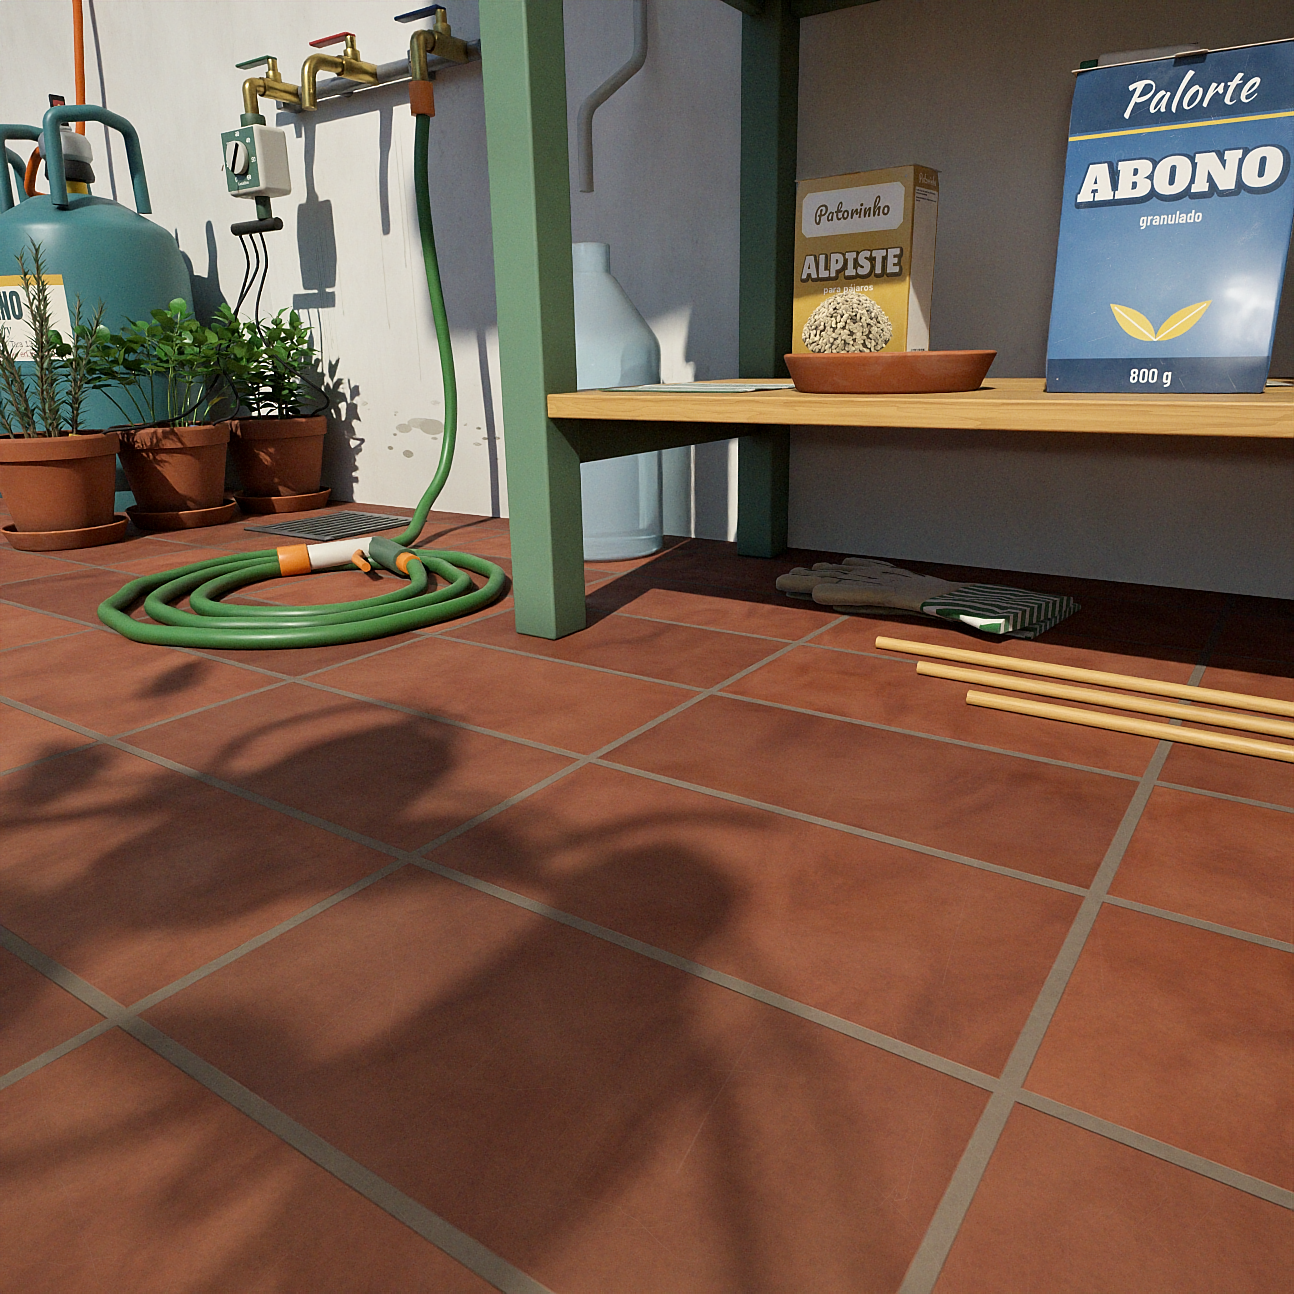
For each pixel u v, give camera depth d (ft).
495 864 1.512
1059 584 3.198
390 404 4.971
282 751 1.963
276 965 1.271
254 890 1.452
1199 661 2.403
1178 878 1.434
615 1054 1.098
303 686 2.350
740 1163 0.947
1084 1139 0.968
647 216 3.872
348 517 4.762
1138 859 1.489
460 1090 1.049
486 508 4.771
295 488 5.003
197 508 4.601
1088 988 1.194
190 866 1.524
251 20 4.850
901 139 3.261
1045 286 3.125
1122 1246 0.853
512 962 1.268
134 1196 0.924
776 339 3.450
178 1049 1.120
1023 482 3.314
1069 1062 1.072
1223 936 1.293
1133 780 1.758
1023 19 2.976
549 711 2.154
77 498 4.096
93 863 1.539
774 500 3.623
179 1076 1.077
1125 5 2.823
